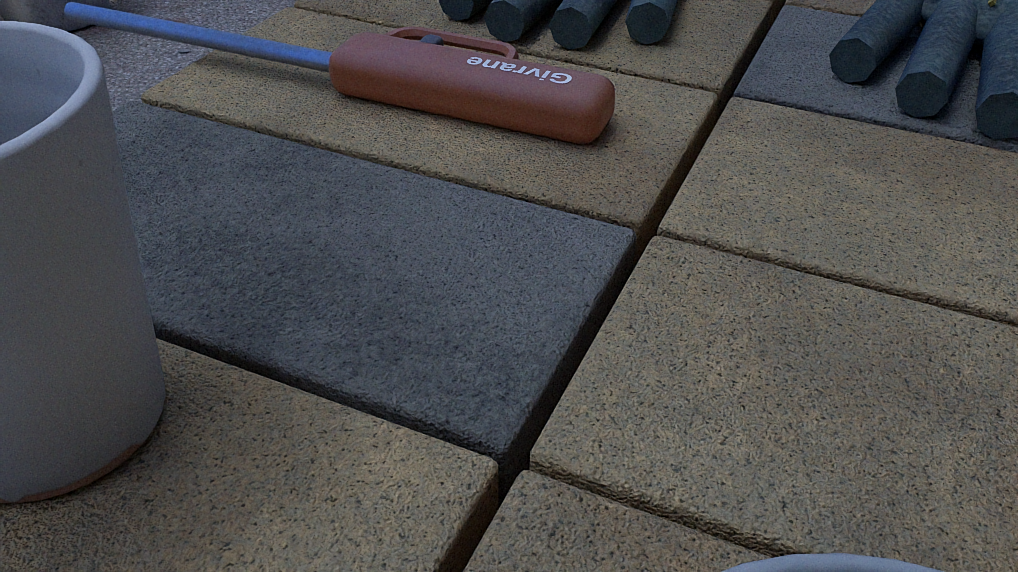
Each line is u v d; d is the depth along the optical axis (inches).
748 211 13.20
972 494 9.24
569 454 9.61
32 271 7.37
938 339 11.07
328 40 17.69
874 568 6.29
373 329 11.13
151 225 12.80
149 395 9.42
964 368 10.68
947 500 9.18
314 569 8.50
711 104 15.84
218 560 8.57
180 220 12.90
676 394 10.31
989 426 9.97
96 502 9.08
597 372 10.58
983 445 9.76
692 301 11.60
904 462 9.56
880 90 16.23
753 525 8.94
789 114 15.50
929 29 16.35
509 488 10.24
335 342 10.94
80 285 7.85
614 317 11.34
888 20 16.55
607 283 12.00
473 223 12.91
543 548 8.70
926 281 11.96
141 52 68.64
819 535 8.84
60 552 8.62
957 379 10.54
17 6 68.85
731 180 13.85
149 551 8.64
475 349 10.86
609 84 14.62
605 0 17.74
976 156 14.47
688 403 10.20
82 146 7.41
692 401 10.23
